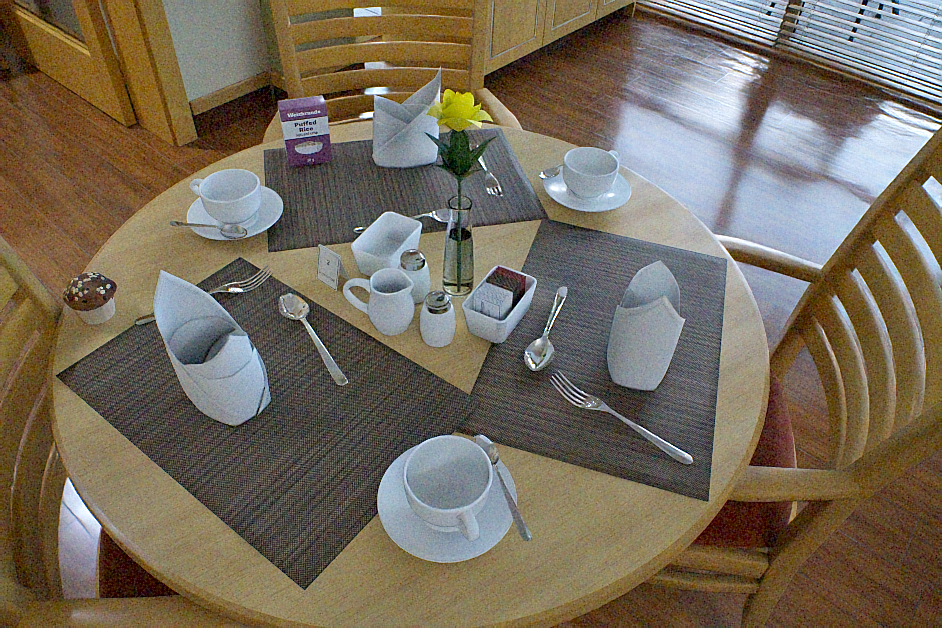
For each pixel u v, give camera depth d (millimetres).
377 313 896
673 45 3431
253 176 1070
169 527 717
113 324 922
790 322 1223
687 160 2646
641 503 761
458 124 835
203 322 825
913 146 2815
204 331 835
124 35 2358
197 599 671
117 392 839
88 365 868
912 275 959
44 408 914
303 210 1120
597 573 701
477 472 742
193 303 804
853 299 1076
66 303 894
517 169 1232
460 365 896
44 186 2363
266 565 692
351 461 784
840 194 2526
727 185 2533
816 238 2324
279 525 723
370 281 888
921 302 924
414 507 689
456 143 867
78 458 771
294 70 1473
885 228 1031
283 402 840
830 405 1083
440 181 1195
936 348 851
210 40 2475
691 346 935
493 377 882
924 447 773
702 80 3158
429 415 834
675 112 2921
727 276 1046
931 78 3054
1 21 3369
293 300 960
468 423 829
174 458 776
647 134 2776
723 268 1057
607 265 1051
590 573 701
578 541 726
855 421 970
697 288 1021
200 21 2409
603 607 1396
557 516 746
